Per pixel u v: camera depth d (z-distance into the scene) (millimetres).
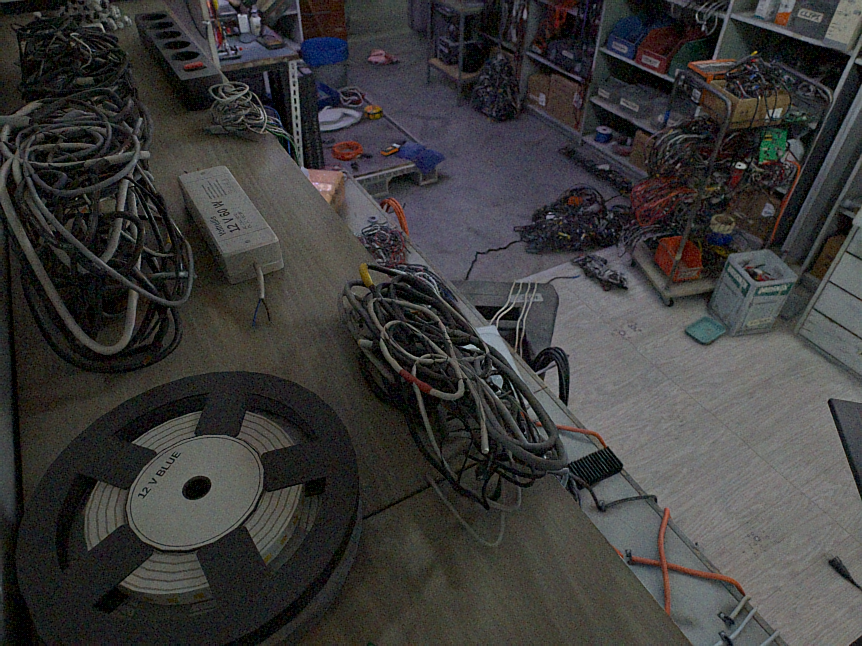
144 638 274
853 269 2275
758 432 2196
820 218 2827
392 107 4371
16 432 408
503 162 3752
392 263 1499
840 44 2357
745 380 2389
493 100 4099
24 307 493
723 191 2377
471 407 350
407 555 339
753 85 2087
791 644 1651
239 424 366
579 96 3703
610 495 1087
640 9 3502
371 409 417
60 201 395
